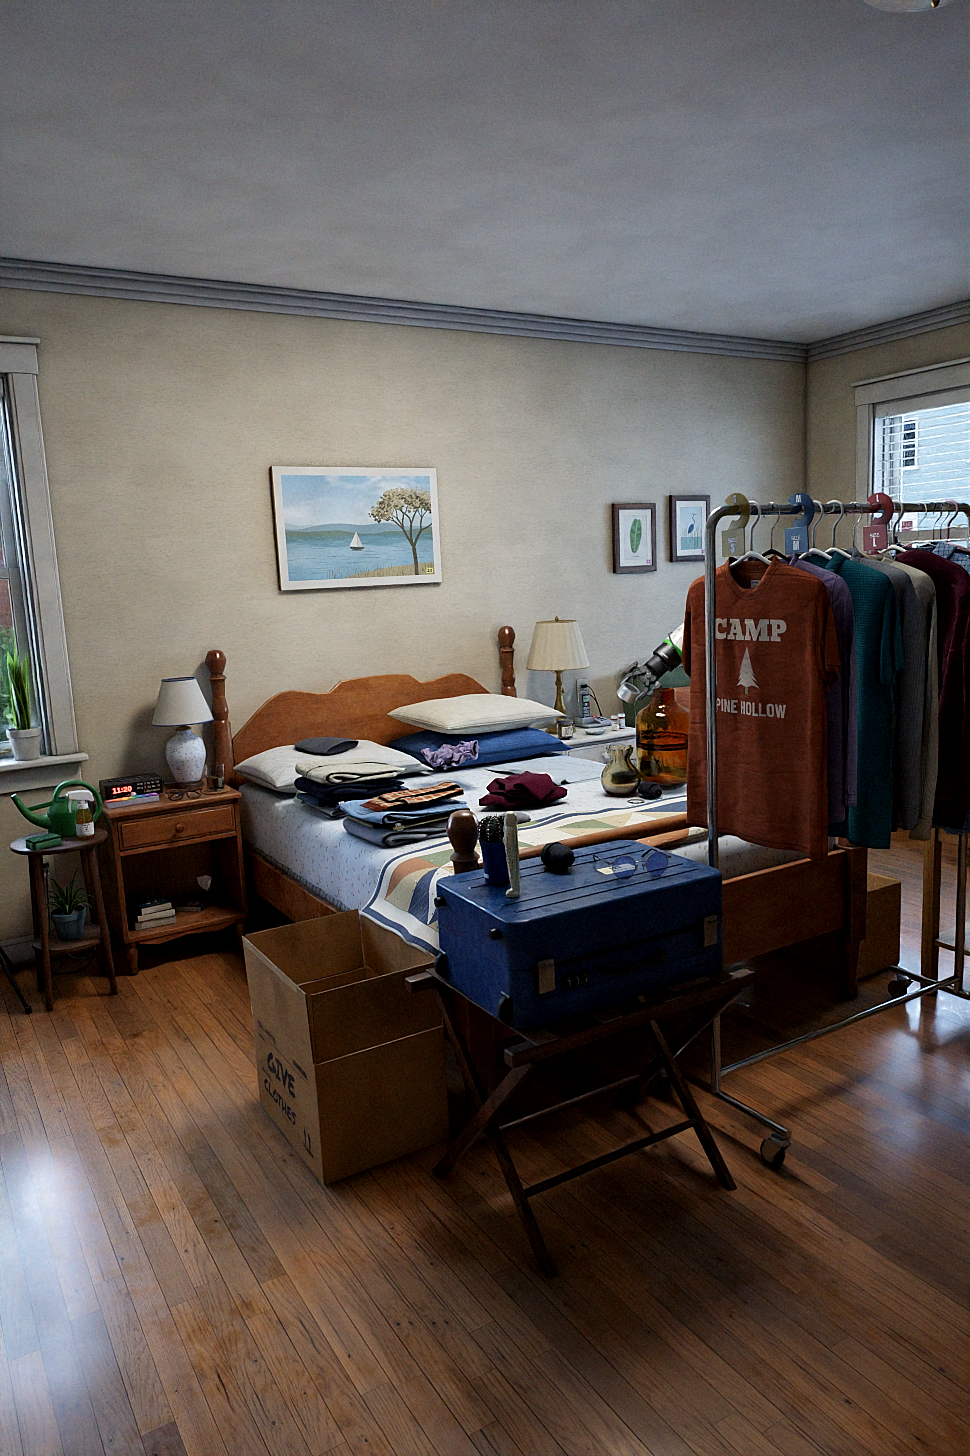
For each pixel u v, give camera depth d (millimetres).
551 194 3103
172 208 3068
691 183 3068
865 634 2300
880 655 2274
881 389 5154
